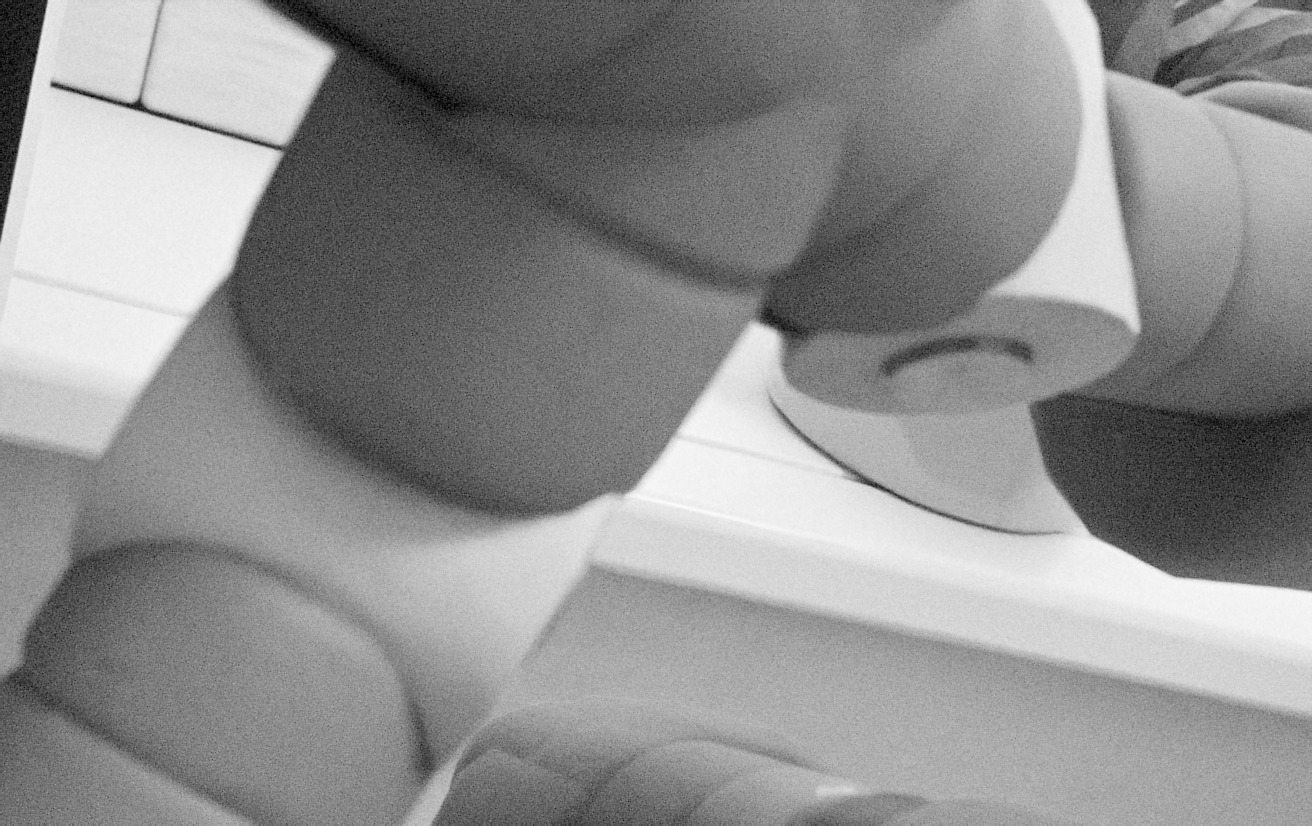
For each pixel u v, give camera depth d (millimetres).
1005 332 55
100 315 350
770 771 72
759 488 392
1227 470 69
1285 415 67
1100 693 474
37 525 387
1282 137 63
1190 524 71
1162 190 57
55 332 336
